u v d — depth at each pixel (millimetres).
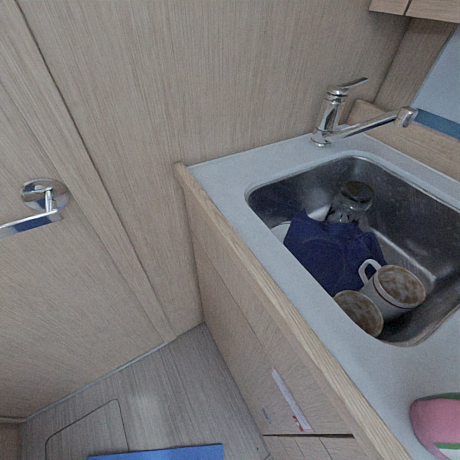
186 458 832
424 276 539
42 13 265
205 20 348
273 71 459
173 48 351
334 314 296
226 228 361
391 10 441
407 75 593
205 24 351
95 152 392
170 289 804
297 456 512
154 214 546
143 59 341
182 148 469
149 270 675
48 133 335
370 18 491
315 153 565
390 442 201
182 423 905
